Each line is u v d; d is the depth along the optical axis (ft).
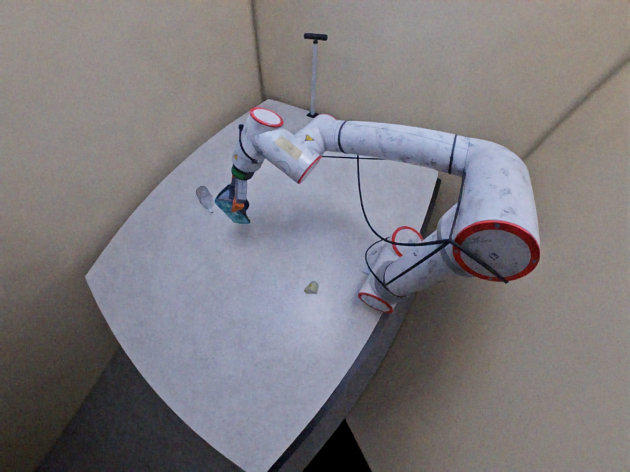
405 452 1.451
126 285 2.329
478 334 1.828
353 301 2.415
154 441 2.764
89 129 1.694
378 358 4.162
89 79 1.361
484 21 1.272
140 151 2.694
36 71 0.886
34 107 1.016
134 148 2.552
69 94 1.258
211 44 2.523
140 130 2.476
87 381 2.868
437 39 1.787
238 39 2.869
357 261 2.644
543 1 0.814
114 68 1.540
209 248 2.667
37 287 1.646
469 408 1.227
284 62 3.481
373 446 1.978
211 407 1.735
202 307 2.307
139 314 2.165
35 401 1.728
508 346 1.277
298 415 1.772
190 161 3.430
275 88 4.230
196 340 2.111
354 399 3.710
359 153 1.351
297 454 3.018
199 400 1.757
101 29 1.146
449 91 2.317
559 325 0.871
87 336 2.735
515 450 0.641
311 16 2.358
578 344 0.674
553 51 1.039
